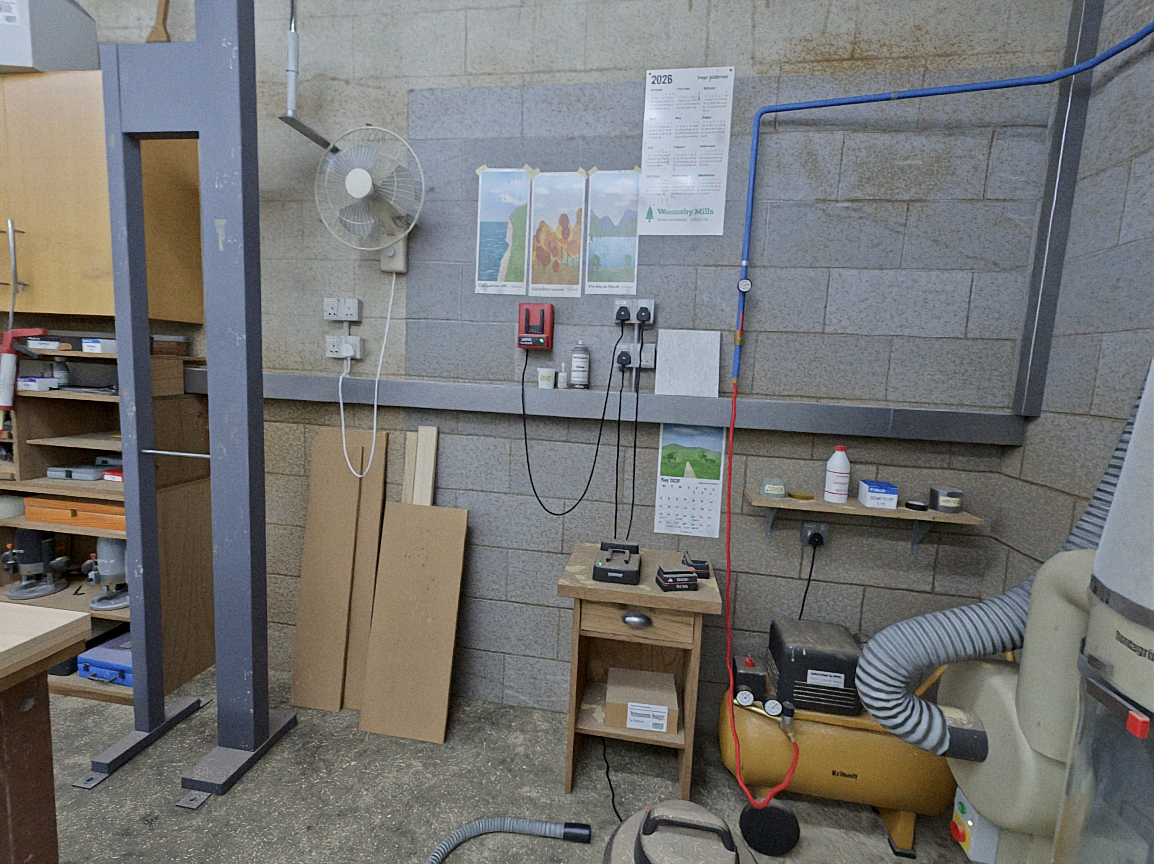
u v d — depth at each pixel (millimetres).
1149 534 678
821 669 1514
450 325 2005
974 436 1665
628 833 1139
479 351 1998
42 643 867
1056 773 954
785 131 1751
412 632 1954
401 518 2014
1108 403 1349
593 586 1583
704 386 1801
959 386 1747
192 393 2154
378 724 1931
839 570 1870
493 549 2072
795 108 1676
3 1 1759
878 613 1864
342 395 1998
